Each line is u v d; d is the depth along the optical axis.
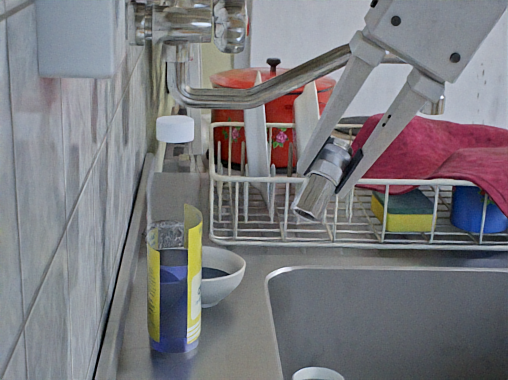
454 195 1.175
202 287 0.926
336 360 1.115
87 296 0.712
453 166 1.140
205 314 0.947
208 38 0.742
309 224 1.245
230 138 1.379
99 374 0.755
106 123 0.836
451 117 2.847
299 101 1.198
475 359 1.117
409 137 1.262
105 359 0.780
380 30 0.553
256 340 0.892
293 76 0.830
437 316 1.101
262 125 1.144
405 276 1.086
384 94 2.819
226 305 0.969
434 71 0.560
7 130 0.406
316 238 1.146
